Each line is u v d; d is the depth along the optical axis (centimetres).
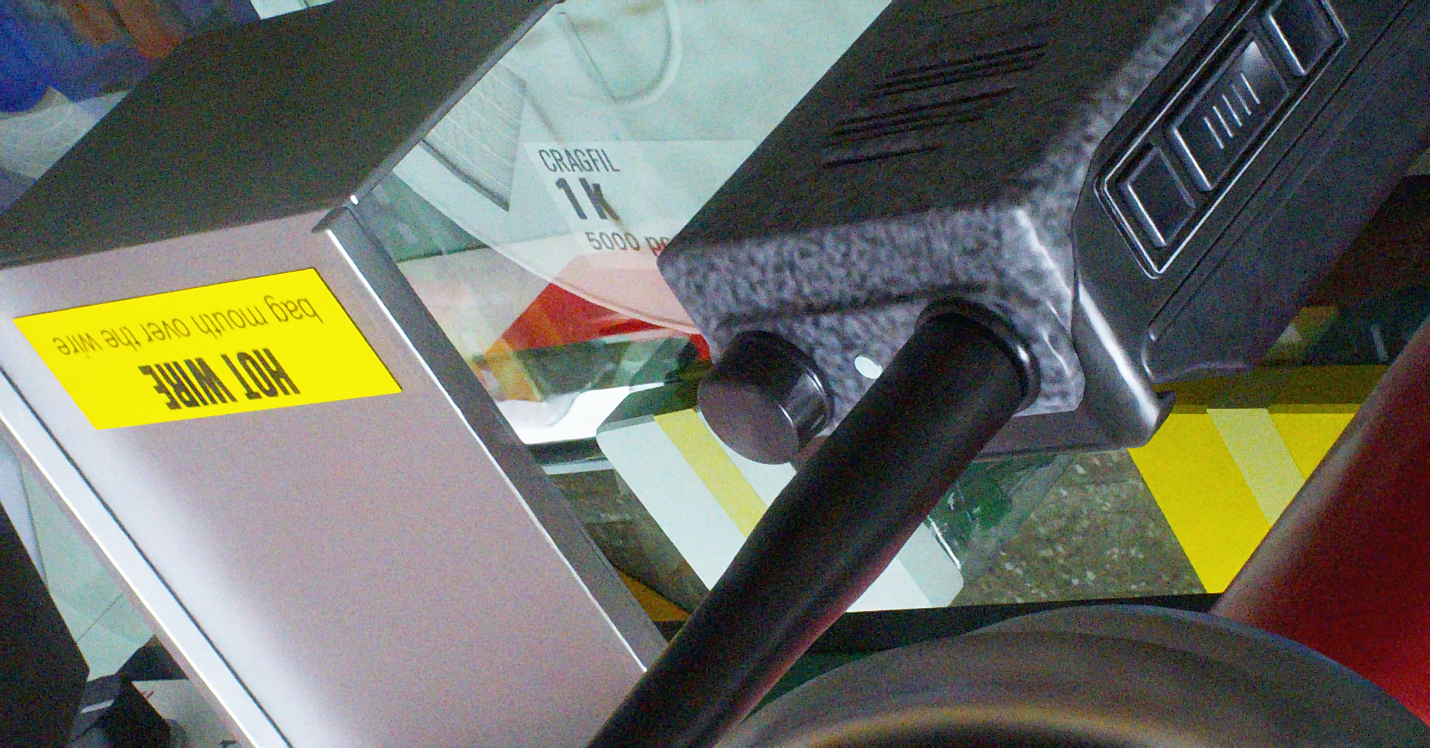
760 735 7.4
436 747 65.3
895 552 41.1
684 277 45.4
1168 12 43.4
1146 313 42.6
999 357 42.0
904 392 41.5
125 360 62.8
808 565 40.3
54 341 63.7
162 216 60.7
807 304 44.2
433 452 59.4
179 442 63.5
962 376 41.7
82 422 64.9
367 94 59.9
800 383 44.3
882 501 40.8
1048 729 7.1
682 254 45.4
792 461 46.4
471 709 63.8
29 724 5.6
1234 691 7.2
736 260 44.7
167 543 66.0
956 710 7.1
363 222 56.7
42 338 63.8
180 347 61.5
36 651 5.8
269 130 61.2
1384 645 45.2
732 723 39.6
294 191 58.1
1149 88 42.9
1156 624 7.7
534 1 59.1
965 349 41.9
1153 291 42.7
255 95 63.1
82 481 66.1
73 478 66.0
